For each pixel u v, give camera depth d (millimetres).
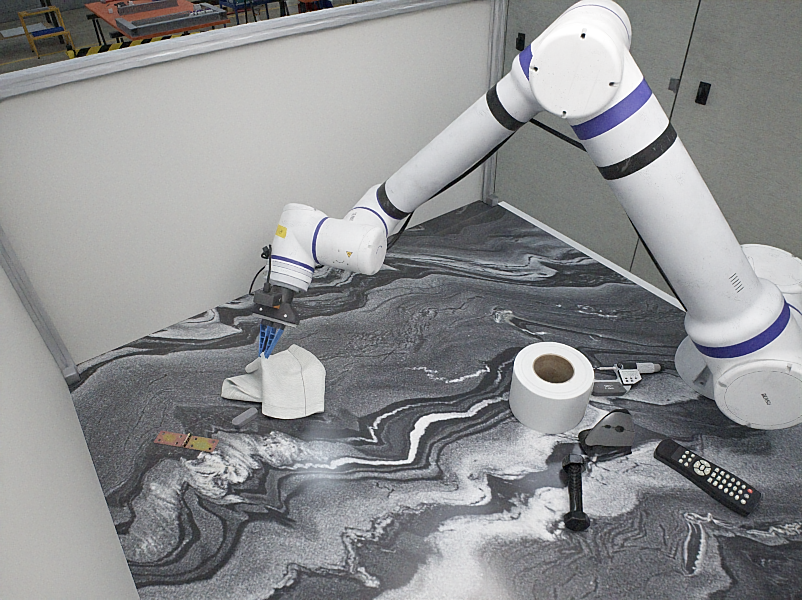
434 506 996
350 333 1355
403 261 1581
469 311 1406
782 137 1659
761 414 926
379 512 990
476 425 1132
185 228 1287
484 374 1240
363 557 926
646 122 763
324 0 7156
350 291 1482
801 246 1743
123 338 1333
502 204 1818
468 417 1149
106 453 1099
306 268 1166
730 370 905
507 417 1146
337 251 1128
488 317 1387
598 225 2371
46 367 1056
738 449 1066
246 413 1156
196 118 1176
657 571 891
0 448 530
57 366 1220
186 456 1091
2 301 904
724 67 1711
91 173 1107
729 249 835
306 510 996
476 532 955
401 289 1482
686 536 935
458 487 1024
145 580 901
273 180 1360
